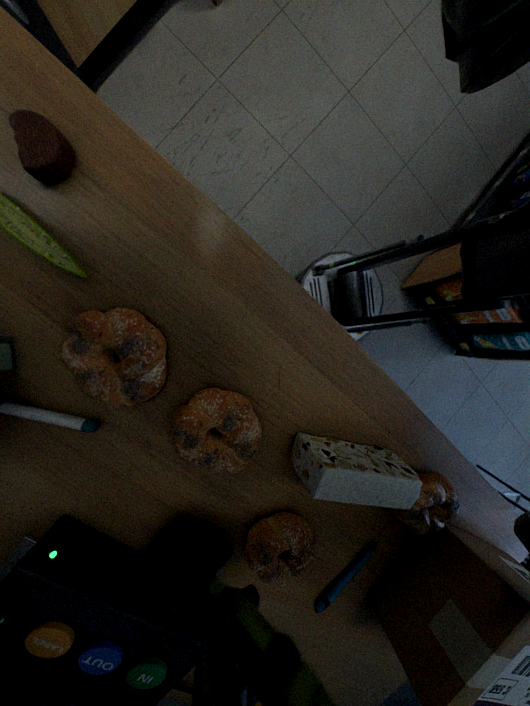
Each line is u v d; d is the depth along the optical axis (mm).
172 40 830
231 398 157
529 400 1449
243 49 871
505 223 371
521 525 156
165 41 827
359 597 236
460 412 1365
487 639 150
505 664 149
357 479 142
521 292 354
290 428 186
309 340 175
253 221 1000
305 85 930
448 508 195
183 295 157
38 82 122
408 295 1173
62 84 124
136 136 135
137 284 151
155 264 150
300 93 933
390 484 146
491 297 443
